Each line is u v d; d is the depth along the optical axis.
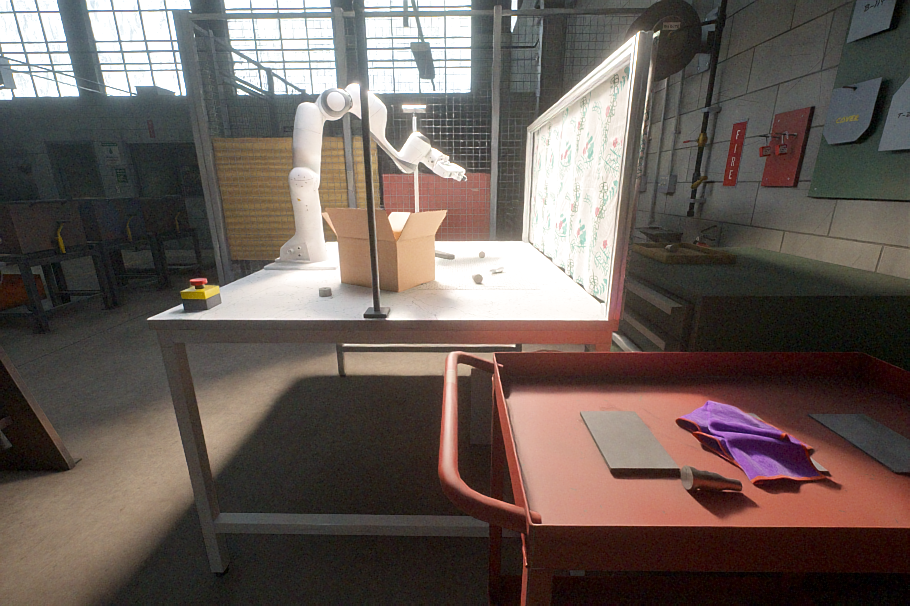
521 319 0.997
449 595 1.209
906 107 1.179
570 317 1.009
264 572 1.285
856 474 0.579
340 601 1.194
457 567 1.298
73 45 10.276
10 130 10.877
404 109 2.123
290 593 1.218
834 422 0.698
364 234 1.255
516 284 1.342
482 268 1.601
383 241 1.229
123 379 2.579
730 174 2.006
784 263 1.337
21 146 10.990
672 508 0.521
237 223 3.206
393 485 1.654
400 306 1.110
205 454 1.174
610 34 3.579
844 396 0.791
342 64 2.826
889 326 0.973
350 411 2.197
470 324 1.000
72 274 5.690
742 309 0.966
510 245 2.206
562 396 0.797
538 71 5.289
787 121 1.642
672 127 2.552
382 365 2.756
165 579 1.264
